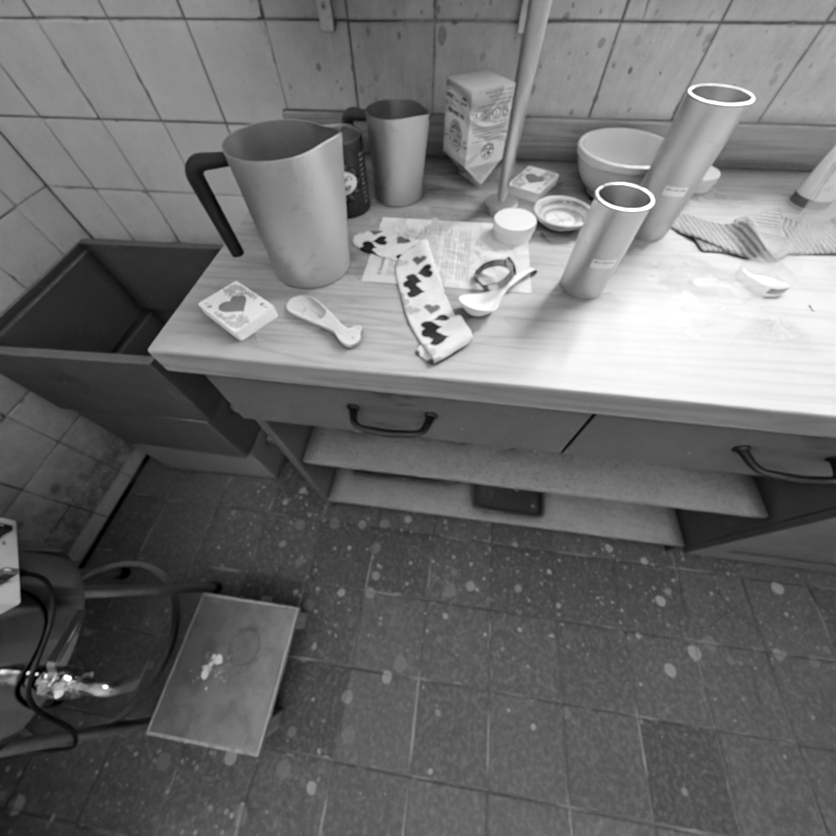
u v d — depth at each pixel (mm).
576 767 864
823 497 689
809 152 637
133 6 608
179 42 641
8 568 490
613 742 887
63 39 660
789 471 537
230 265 535
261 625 895
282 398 554
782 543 868
